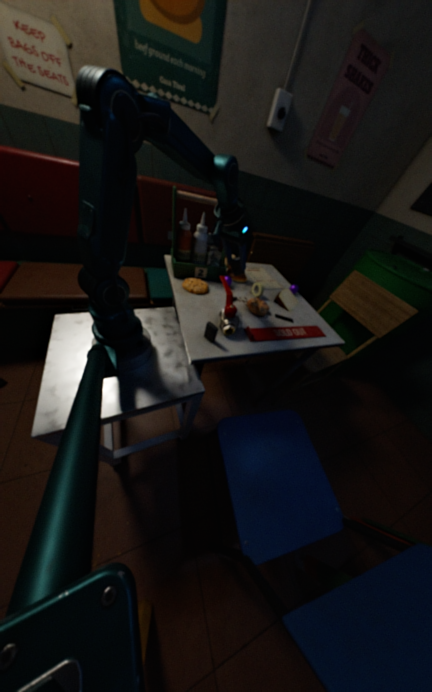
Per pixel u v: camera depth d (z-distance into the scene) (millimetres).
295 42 730
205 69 724
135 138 210
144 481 845
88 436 127
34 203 858
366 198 1381
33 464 799
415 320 1035
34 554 69
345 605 279
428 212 1205
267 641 627
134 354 434
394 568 329
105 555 678
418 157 1221
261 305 635
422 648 210
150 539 730
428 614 244
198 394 465
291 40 723
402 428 1374
